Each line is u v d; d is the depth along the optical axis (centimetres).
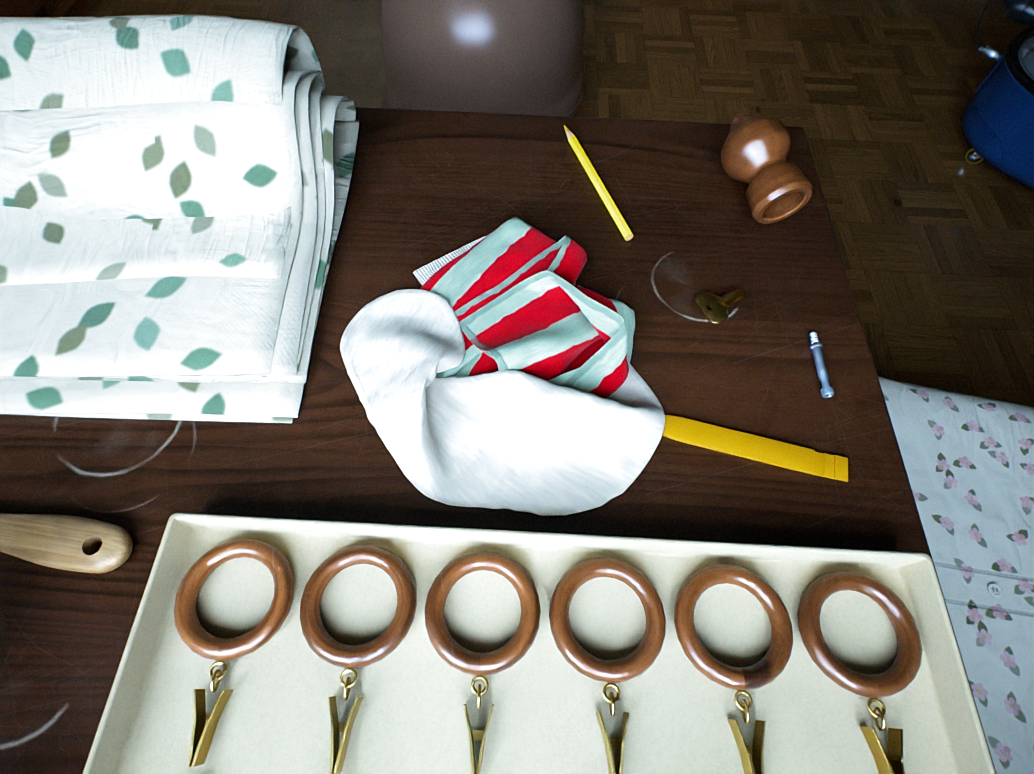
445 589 28.0
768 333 37.0
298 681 26.9
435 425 33.1
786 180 38.0
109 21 38.6
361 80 168.3
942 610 26.8
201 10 184.5
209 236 37.7
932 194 148.8
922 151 156.8
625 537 28.3
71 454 32.4
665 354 36.2
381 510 31.1
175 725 26.0
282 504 31.2
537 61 124.0
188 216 38.3
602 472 32.0
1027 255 139.2
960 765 25.3
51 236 38.0
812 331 37.2
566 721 26.2
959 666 25.7
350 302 37.8
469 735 25.0
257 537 30.1
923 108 165.6
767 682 26.3
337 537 30.1
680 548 28.7
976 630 43.7
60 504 31.1
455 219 41.4
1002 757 39.8
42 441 32.8
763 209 39.3
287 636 27.8
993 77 140.6
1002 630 43.7
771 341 36.7
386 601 28.6
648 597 27.9
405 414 31.8
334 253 39.8
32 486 31.5
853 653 27.8
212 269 36.4
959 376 122.6
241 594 28.7
